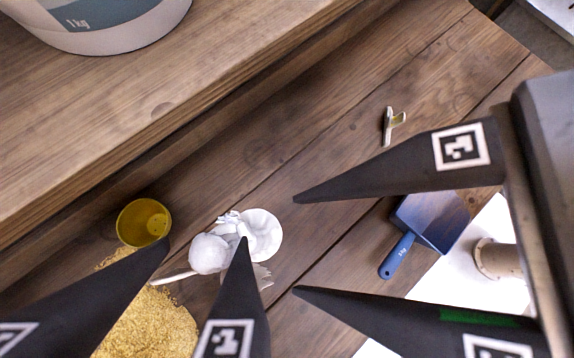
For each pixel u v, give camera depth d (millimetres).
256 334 68
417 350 75
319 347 494
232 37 161
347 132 625
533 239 70
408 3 753
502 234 725
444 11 752
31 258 470
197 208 552
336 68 674
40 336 69
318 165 597
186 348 479
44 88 144
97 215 512
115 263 108
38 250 466
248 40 161
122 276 102
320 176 590
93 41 138
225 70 155
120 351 471
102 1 120
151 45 156
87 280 94
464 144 78
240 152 594
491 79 695
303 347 492
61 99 143
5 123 137
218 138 600
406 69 687
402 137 630
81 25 127
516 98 74
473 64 705
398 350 79
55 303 80
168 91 148
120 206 544
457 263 695
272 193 572
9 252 435
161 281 123
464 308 82
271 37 163
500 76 700
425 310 80
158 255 130
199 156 585
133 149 151
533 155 68
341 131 625
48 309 77
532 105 68
